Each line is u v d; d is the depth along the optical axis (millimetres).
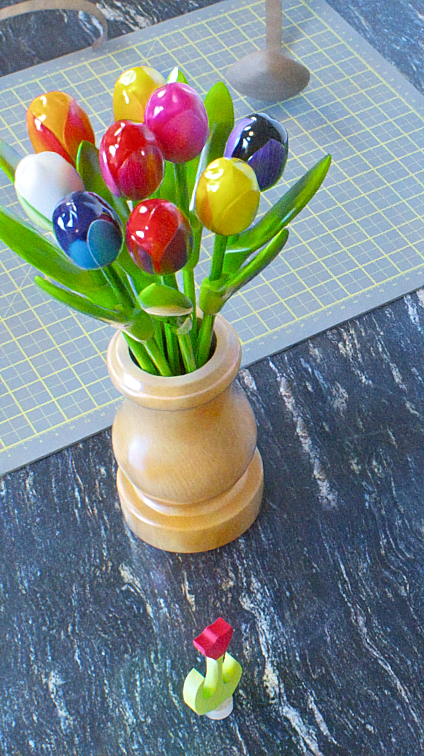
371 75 1538
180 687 1070
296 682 1075
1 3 1615
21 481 1189
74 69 1536
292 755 1037
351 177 1433
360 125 1485
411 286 1337
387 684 1075
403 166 1445
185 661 1084
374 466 1206
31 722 1050
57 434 1218
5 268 1343
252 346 1286
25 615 1108
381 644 1097
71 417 1230
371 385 1263
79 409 1236
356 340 1297
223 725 1051
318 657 1089
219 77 1532
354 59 1556
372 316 1316
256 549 1150
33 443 1211
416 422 1237
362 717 1057
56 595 1120
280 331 1298
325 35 1582
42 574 1132
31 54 1556
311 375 1269
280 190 1419
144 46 1564
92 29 1587
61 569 1135
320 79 1532
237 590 1125
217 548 1150
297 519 1170
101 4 1617
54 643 1092
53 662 1082
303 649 1093
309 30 1587
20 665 1080
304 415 1240
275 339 1292
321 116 1493
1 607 1112
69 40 1573
